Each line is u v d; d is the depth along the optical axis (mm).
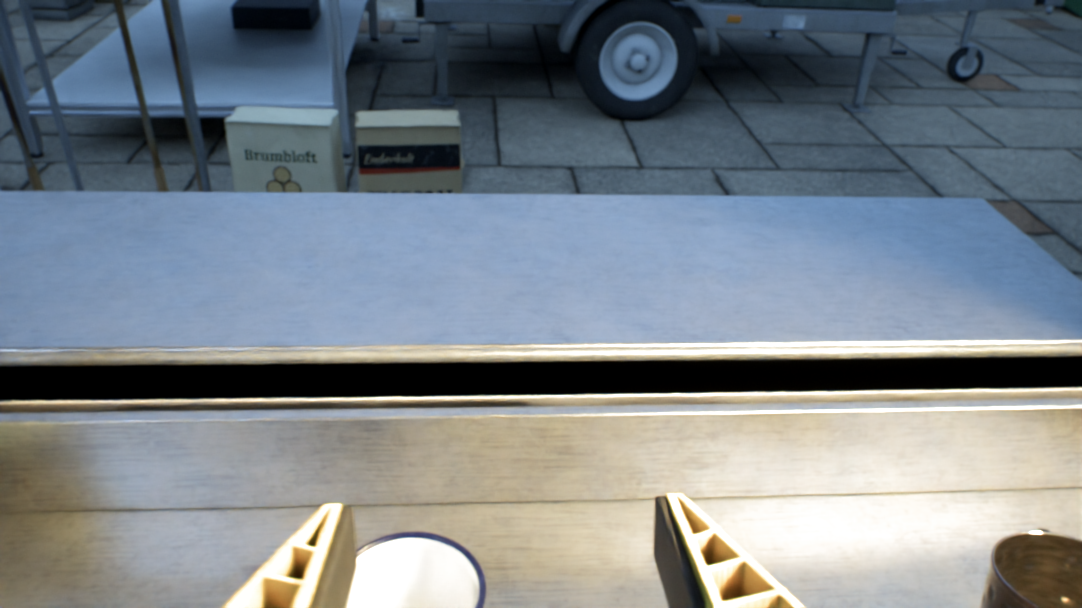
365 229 825
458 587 531
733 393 638
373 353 654
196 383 621
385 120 2537
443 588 541
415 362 654
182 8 4651
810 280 777
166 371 631
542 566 606
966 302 756
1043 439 665
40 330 659
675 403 637
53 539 607
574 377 647
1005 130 4237
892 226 882
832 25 4104
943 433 654
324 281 739
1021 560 518
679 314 718
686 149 3820
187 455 610
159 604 564
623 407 627
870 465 666
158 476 618
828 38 5644
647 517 651
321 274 749
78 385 613
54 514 627
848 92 4650
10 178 3269
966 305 751
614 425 625
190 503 634
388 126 2508
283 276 744
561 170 3556
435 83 4480
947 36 5851
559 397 626
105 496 625
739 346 683
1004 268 814
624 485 657
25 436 590
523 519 644
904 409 639
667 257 803
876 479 674
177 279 732
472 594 516
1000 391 655
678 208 896
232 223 824
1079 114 4510
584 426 623
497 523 639
